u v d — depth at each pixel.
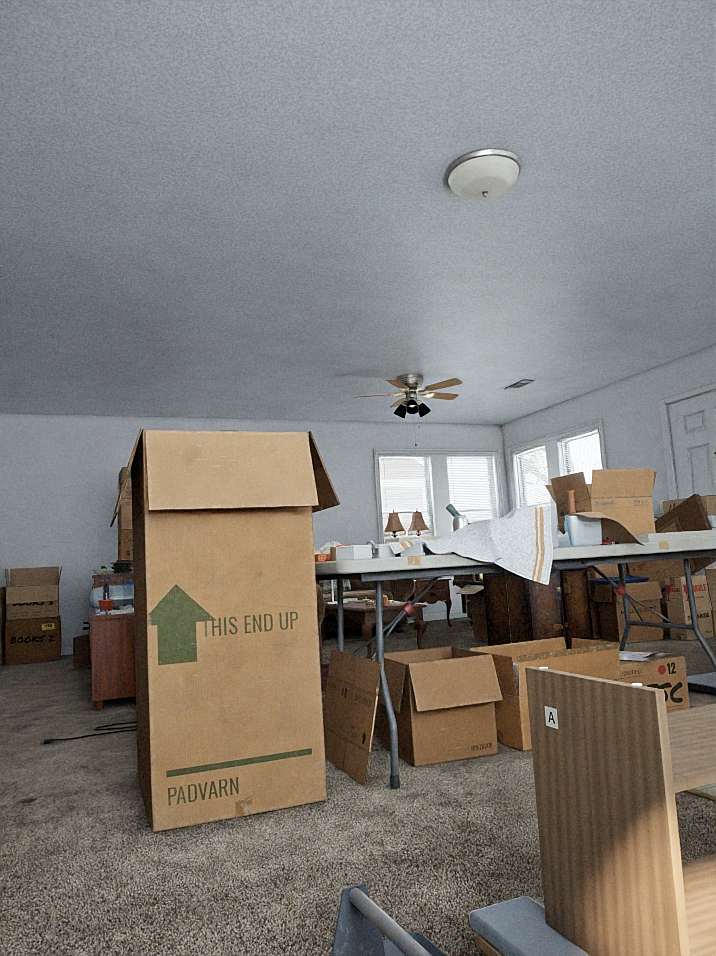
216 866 1.701
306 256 3.844
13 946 1.367
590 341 5.717
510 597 4.912
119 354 5.327
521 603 4.771
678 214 3.596
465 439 8.885
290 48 2.283
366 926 1.065
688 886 1.111
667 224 3.702
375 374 6.338
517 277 4.308
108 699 4.177
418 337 5.360
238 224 3.440
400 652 2.824
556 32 2.277
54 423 7.102
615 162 3.077
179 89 2.445
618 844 0.934
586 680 0.993
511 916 1.109
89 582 7.015
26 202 3.110
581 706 1.003
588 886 0.988
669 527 5.746
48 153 2.762
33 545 6.872
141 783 2.305
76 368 5.609
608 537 2.722
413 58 2.363
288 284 4.209
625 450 7.033
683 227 3.747
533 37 2.295
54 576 6.831
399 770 2.412
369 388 6.831
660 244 3.946
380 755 2.618
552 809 1.064
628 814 0.917
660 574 5.732
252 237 3.584
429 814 1.972
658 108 2.707
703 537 2.796
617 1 2.157
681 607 5.243
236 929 1.392
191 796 1.995
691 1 2.169
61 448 7.094
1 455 6.877
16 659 6.271
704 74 2.519
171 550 2.072
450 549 2.331
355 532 8.154
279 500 2.132
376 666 2.345
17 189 3.002
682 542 2.716
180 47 2.246
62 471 7.067
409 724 2.467
